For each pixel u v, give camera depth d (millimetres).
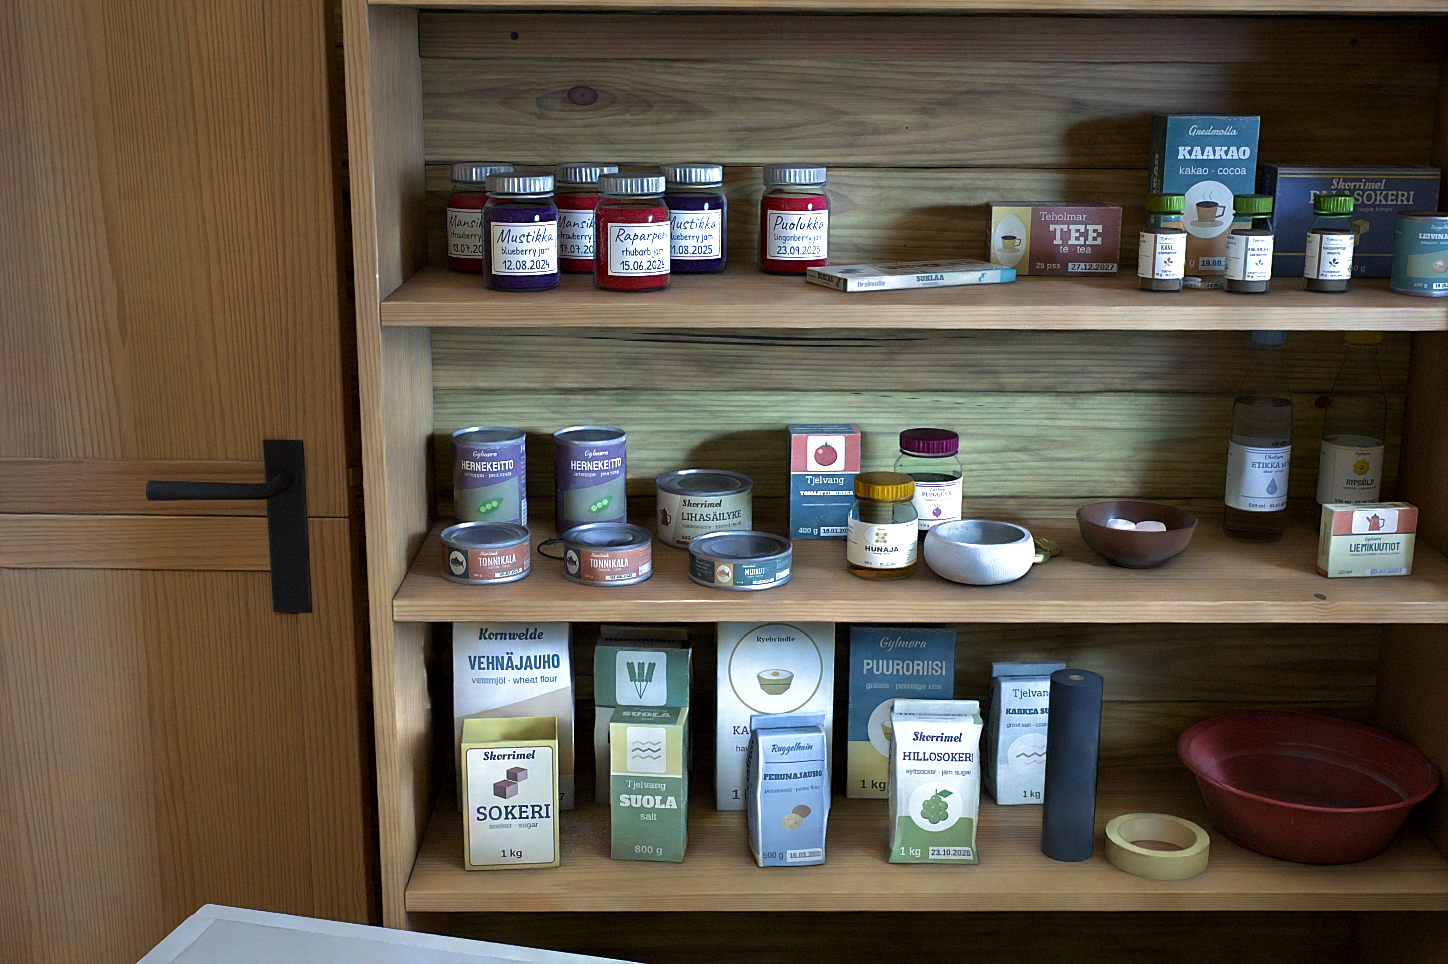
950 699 1962
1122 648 2045
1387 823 1824
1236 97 1892
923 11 1769
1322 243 1710
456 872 1815
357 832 1915
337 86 1876
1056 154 1905
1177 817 1894
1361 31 1857
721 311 1633
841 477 1893
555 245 1702
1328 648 2049
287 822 1917
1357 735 1995
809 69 1879
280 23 1706
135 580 1852
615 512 1890
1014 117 1894
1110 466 1991
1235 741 2018
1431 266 1701
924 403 1970
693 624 2031
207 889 1939
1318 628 2043
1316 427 1984
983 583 1737
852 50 1855
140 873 1936
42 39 1717
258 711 1886
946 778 1817
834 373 1961
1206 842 1836
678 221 1805
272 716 1887
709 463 1984
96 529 1836
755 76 1880
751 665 1921
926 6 1568
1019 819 1947
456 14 1840
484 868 1819
